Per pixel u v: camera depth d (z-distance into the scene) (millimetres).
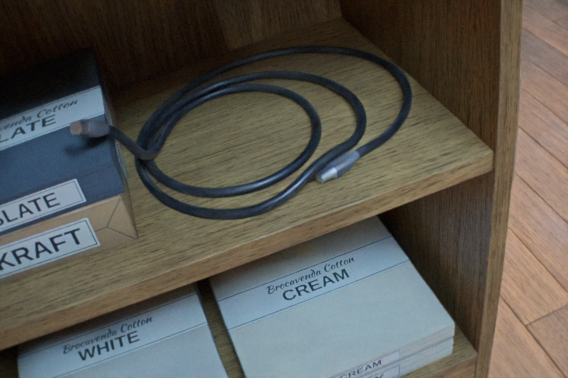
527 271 852
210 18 657
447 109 537
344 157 489
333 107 566
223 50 684
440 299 716
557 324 776
